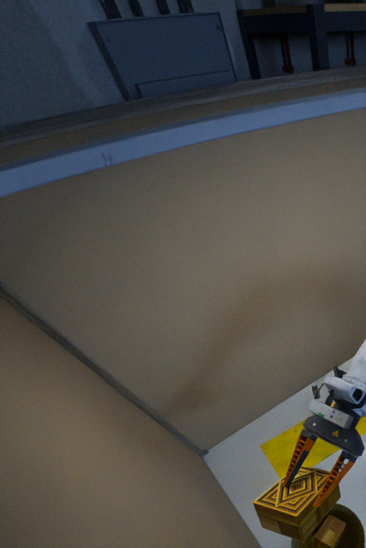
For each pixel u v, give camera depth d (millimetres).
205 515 739
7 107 656
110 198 564
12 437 317
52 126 449
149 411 931
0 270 524
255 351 1084
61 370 562
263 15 734
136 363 817
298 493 538
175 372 919
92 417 544
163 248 683
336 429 525
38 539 259
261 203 762
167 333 822
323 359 1395
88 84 714
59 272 584
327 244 986
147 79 733
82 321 667
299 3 734
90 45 674
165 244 680
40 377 467
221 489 1133
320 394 1417
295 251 924
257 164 696
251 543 951
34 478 306
